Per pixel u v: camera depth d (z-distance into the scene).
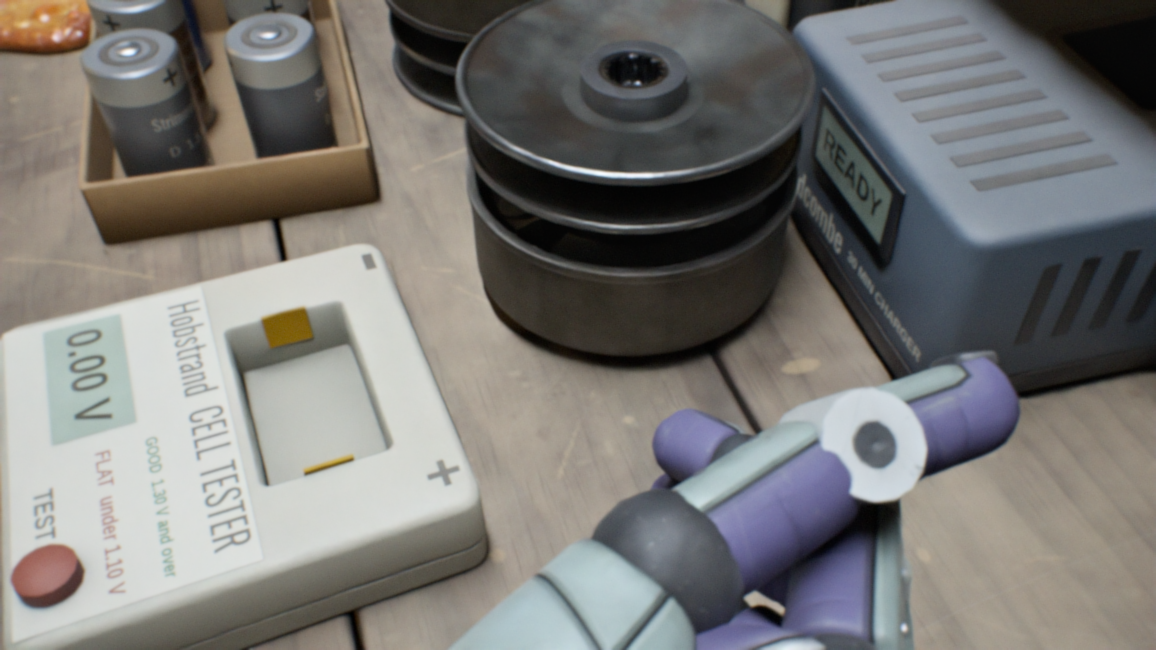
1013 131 0.330
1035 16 0.375
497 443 0.344
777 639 0.142
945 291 0.314
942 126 0.333
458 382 0.363
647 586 0.139
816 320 0.382
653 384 0.361
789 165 0.338
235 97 0.482
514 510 0.326
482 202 0.357
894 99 0.344
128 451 0.304
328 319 0.350
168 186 0.403
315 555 0.280
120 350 0.331
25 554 0.281
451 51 0.477
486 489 0.332
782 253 0.380
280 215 0.425
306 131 0.416
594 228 0.320
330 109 0.425
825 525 0.153
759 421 0.351
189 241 0.417
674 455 0.205
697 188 0.327
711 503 0.148
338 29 0.474
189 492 0.293
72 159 0.455
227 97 0.482
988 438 0.164
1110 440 0.343
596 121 0.338
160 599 0.271
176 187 0.405
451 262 0.407
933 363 0.173
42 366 0.327
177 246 0.415
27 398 0.318
